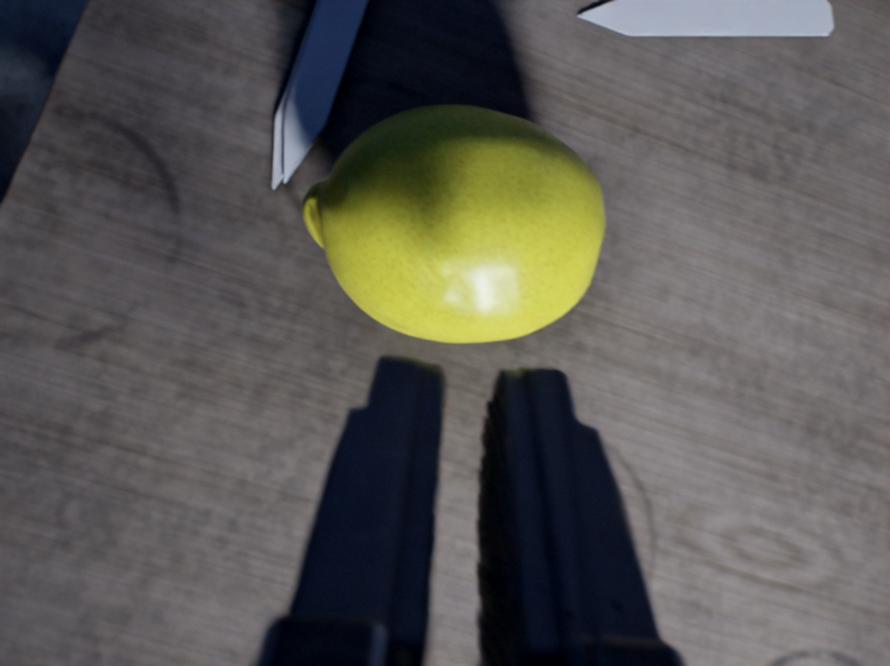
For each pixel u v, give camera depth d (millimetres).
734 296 218
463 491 199
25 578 178
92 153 192
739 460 213
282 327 195
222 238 195
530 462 66
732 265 219
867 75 235
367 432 67
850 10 236
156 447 187
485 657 71
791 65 230
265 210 198
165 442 187
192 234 194
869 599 215
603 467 65
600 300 211
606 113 218
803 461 216
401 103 207
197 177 195
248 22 202
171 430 188
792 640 210
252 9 203
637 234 215
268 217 198
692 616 206
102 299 188
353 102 205
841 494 217
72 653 178
